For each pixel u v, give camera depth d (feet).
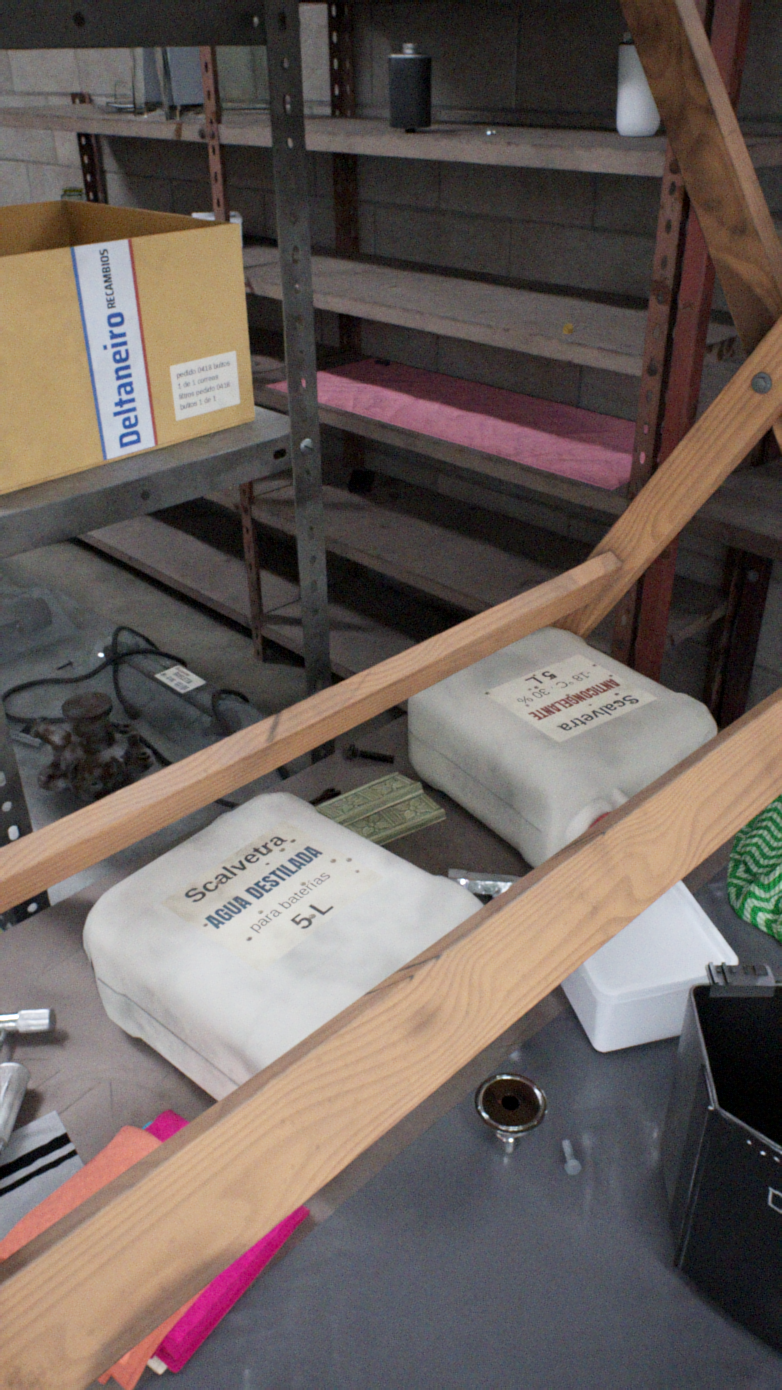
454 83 7.282
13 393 2.815
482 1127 2.540
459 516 8.370
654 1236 2.303
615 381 7.248
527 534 8.046
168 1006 2.481
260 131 6.950
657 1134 2.518
